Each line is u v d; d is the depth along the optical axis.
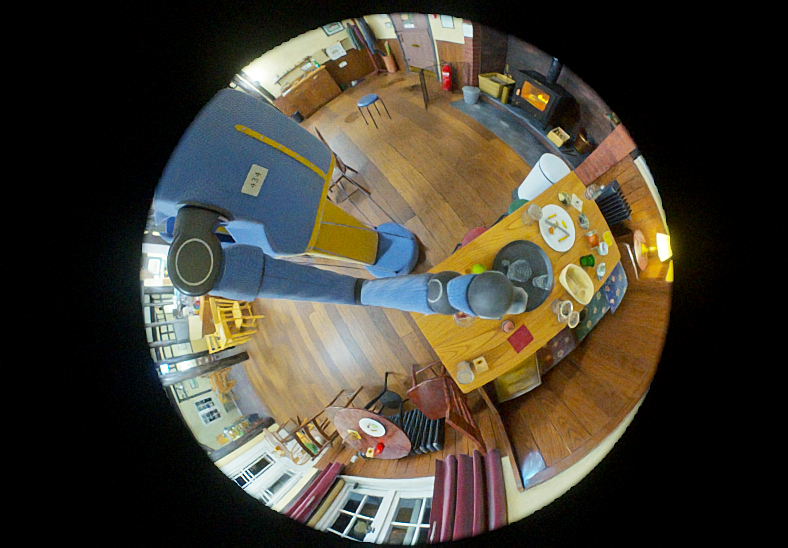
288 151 0.254
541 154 1.202
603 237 0.527
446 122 1.479
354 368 1.707
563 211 0.602
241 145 0.146
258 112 0.145
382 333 1.627
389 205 1.627
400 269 1.405
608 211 0.722
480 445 0.494
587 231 0.568
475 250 0.742
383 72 1.754
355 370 1.704
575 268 0.553
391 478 0.645
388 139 1.652
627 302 0.525
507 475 0.345
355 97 1.853
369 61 1.492
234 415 2.830
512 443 0.528
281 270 0.326
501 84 0.895
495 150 1.355
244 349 2.455
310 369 1.881
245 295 0.245
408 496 0.475
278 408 2.209
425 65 1.248
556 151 1.073
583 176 0.917
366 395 1.674
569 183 0.586
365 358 1.672
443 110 1.483
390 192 1.627
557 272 0.633
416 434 1.042
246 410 2.936
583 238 0.580
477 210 1.424
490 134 1.356
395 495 0.503
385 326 1.620
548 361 0.822
